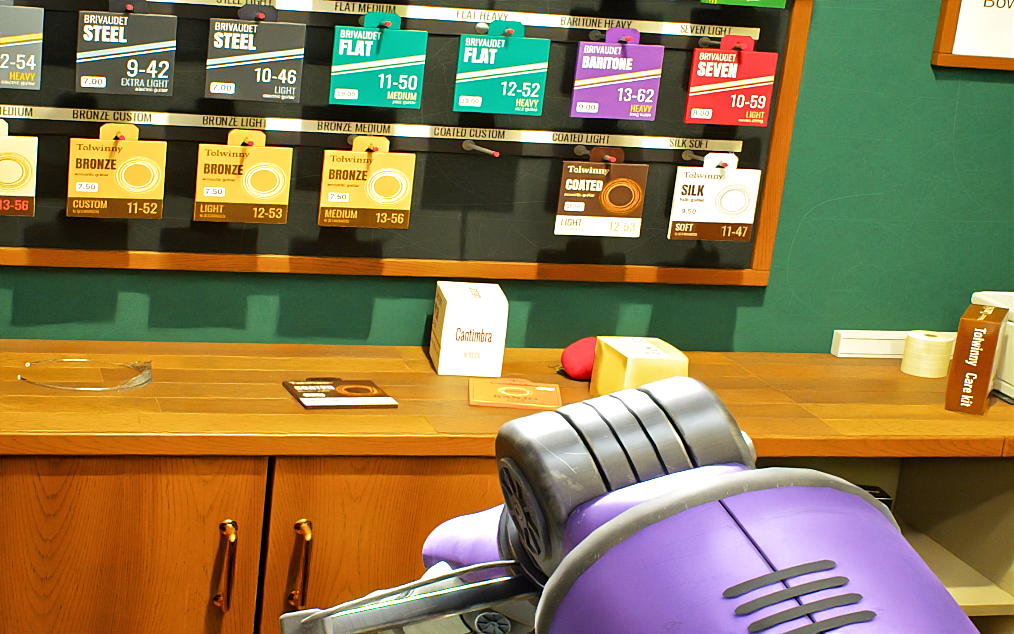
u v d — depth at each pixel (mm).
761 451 2278
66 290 2430
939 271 2731
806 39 2540
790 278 2676
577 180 2412
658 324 2648
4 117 2319
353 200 2352
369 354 2503
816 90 2598
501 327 2420
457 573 810
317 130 2418
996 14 2617
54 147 2350
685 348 2670
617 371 2312
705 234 2469
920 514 2744
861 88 2613
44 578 2120
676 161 2552
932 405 2484
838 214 2664
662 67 2511
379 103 2327
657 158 2544
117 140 2269
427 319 2562
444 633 958
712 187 2451
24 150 2232
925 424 2388
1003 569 2531
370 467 2175
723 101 2423
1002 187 2714
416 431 2175
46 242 2383
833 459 2770
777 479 691
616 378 2315
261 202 2333
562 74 2481
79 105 2341
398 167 2353
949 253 2726
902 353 2726
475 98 2341
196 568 2161
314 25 2377
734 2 2389
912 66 2622
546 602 696
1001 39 2631
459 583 939
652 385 796
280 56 2266
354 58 2303
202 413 2176
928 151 2668
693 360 2617
